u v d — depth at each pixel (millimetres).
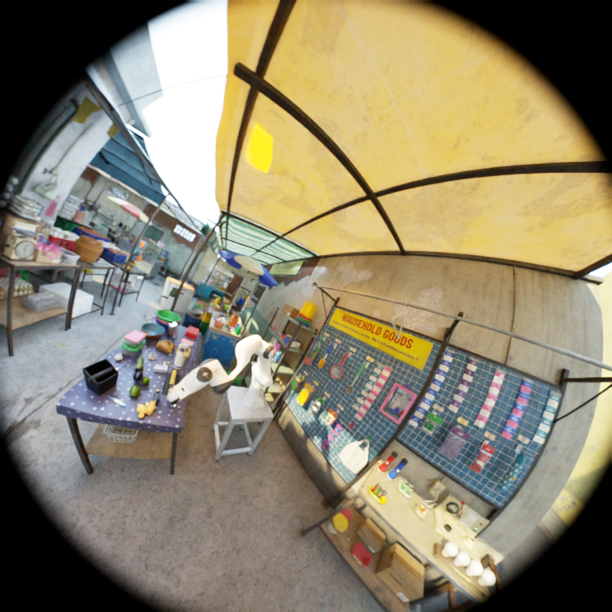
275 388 1736
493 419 330
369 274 1593
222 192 960
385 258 1502
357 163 526
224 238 2577
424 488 394
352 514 471
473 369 542
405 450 635
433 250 1047
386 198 725
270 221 1516
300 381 1528
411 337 958
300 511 553
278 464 985
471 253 747
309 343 1790
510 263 469
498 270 560
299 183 774
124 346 462
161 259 3292
